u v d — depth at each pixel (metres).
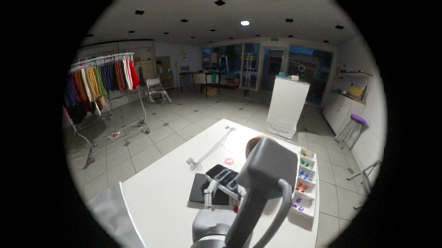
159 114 2.119
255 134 0.522
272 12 1.430
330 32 1.278
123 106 2.688
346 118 1.150
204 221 0.061
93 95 0.657
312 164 0.313
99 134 1.238
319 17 0.989
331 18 0.823
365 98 0.826
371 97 0.676
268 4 1.180
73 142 0.824
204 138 0.483
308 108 2.883
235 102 2.922
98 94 0.696
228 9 1.555
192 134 1.518
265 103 2.978
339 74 1.837
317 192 0.214
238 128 0.570
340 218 0.334
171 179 0.279
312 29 1.554
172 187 0.255
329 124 1.810
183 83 5.311
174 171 0.309
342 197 0.488
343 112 1.241
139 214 0.157
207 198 0.109
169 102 2.879
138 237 0.099
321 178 0.763
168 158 0.357
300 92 1.334
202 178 0.283
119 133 1.361
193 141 0.460
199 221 0.060
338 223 0.308
